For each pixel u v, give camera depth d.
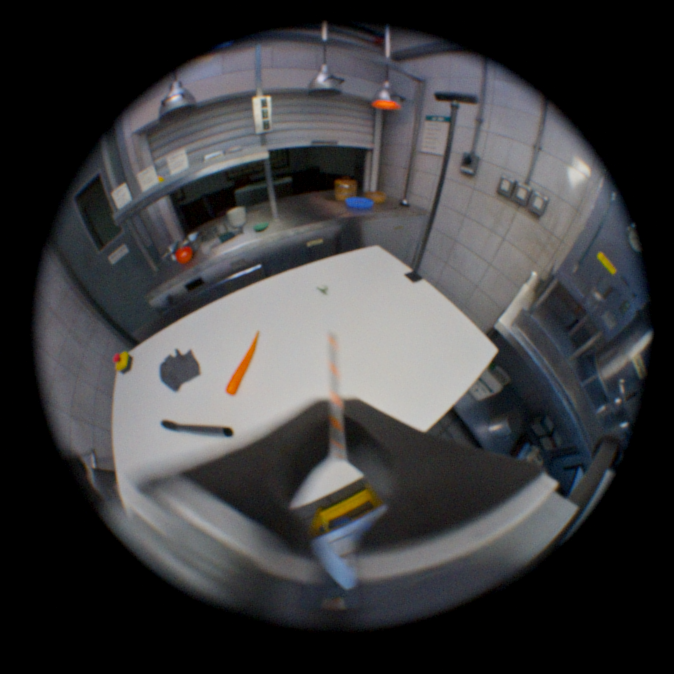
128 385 0.346
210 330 0.514
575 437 0.185
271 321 0.538
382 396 0.402
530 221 0.479
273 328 0.521
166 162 0.374
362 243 0.997
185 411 0.343
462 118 0.385
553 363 0.334
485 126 0.327
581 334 0.371
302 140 0.706
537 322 0.475
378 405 0.389
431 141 0.651
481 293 0.984
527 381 0.793
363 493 0.684
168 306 0.592
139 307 0.888
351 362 0.458
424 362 0.456
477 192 0.662
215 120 0.359
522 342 0.417
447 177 0.762
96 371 0.458
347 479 0.287
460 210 0.833
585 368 0.310
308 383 0.421
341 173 2.481
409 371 0.441
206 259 0.587
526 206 0.451
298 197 1.137
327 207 0.920
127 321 0.850
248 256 0.698
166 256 0.566
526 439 0.639
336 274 0.683
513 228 0.591
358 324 0.533
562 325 0.471
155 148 0.263
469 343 0.491
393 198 1.175
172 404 0.347
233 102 0.319
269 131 0.415
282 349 0.478
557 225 0.346
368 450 0.050
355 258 0.759
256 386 0.410
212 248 0.620
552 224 0.370
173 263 0.612
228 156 0.373
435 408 0.377
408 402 0.391
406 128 0.707
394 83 0.424
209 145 0.464
